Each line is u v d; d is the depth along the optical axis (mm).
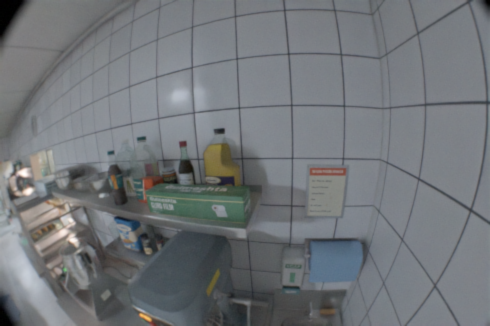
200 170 782
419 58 293
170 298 363
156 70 697
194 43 632
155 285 395
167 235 945
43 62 694
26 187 1466
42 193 791
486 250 121
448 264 212
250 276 902
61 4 329
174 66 675
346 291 798
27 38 346
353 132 611
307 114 631
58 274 808
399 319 315
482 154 154
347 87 572
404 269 376
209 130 723
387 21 379
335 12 492
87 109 852
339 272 619
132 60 703
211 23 594
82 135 921
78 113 884
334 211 703
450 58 188
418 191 368
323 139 643
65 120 945
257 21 563
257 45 593
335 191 680
